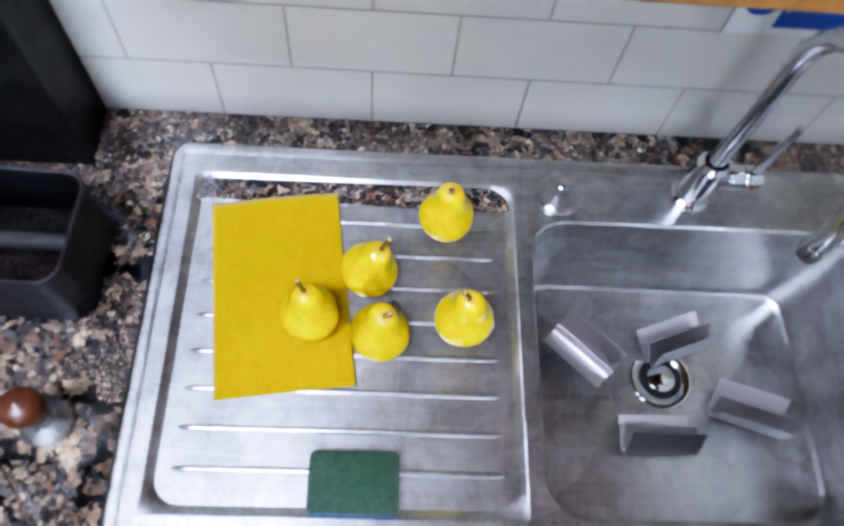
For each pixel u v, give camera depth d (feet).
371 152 3.048
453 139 3.121
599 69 2.809
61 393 2.531
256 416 2.553
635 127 3.152
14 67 2.413
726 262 3.249
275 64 2.809
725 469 3.127
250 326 2.684
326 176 2.987
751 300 3.498
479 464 2.530
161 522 2.360
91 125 2.934
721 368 3.332
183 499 2.415
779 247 3.126
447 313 2.561
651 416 3.191
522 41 2.674
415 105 3.032
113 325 2.652
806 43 2.183
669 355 3.197
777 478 3.124
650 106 3.016
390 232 2.914
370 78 2.878
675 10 2.522
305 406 2.580
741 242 3.092
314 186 2.971
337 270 2.810
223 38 2.681
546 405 3.200
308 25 2.614
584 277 3.391
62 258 2.369
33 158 2.921
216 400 2.569
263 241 2.841
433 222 2.765
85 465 2.430
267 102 3.027
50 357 2.585
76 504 2.375
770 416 3.136
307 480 2.468
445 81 2.888
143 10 2.557
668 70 2.809
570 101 2.993
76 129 2.793
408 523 2.408
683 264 3.270
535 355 2.700
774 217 3.043
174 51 2.749
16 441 2.450
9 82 2.485
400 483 2.484
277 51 2.741
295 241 2.850
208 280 2.762
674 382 3.276
